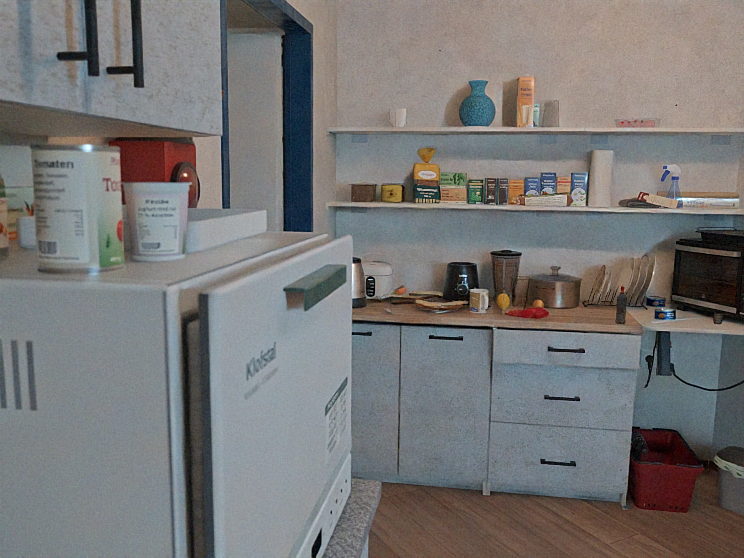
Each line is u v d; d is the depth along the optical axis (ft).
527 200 10.297
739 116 10.226
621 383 9.386
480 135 10.903
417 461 10.059
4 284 1.814
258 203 9.797
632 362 9.196
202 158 6.029
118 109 2.688
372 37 10.953
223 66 6.351
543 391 9.585
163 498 1.830
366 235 11.462
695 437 11.055
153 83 2.959
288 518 2.464
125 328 1.772
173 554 1.850
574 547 8.616
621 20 10.298
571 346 9.282
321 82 10.153
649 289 10.826
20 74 2.118
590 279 10.956
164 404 1.786
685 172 10.473
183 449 1.859
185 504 1.885
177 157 4.625
